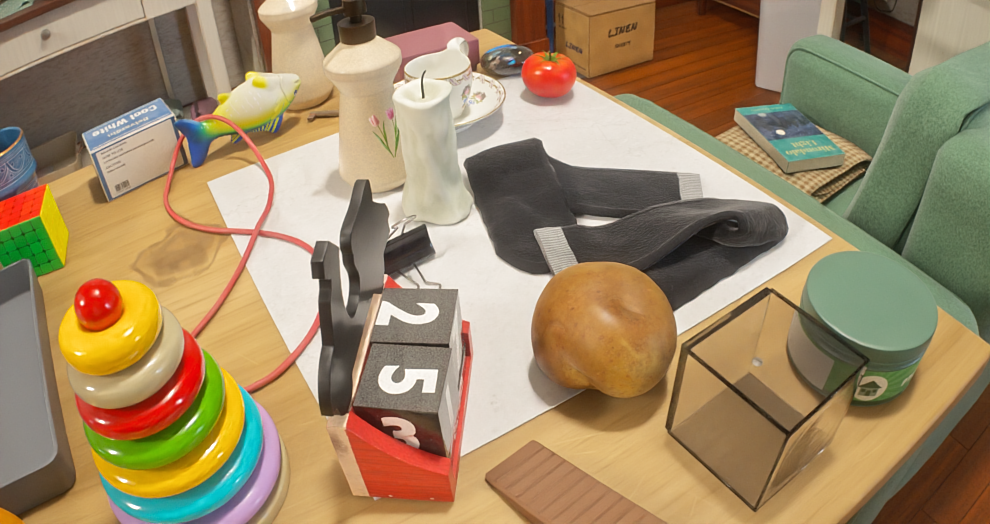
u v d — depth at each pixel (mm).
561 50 2533
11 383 449
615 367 388
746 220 493
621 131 687
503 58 777
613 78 2469
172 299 526
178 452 314
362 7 533
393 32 2117
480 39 898
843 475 371
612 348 385
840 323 392
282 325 496
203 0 1633
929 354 437
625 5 2380
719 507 366
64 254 576
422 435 358
